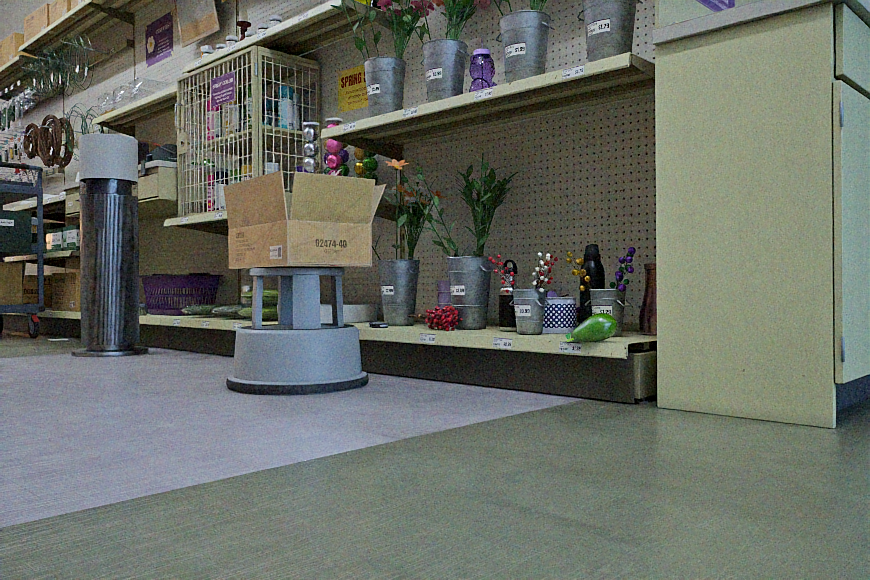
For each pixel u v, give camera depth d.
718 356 1.626
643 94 2.147
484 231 2.414
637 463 1.194
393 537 0.853
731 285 1.605
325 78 3.230
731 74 1.602
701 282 1.652
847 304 1.474
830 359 1.468
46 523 0.914
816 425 1.487
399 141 2.819
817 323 1.484
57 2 4.753
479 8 2.606
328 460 1.230
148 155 3.553
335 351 2.038
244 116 3.541
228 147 3.161
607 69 1.791
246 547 0.824
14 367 2.715
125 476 1.138
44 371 2.577
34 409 1.773
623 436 1.406
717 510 0.945
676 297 1.694
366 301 3.047
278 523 0.906
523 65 2.124
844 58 1.467
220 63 3.193
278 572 0.751
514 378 2.021
